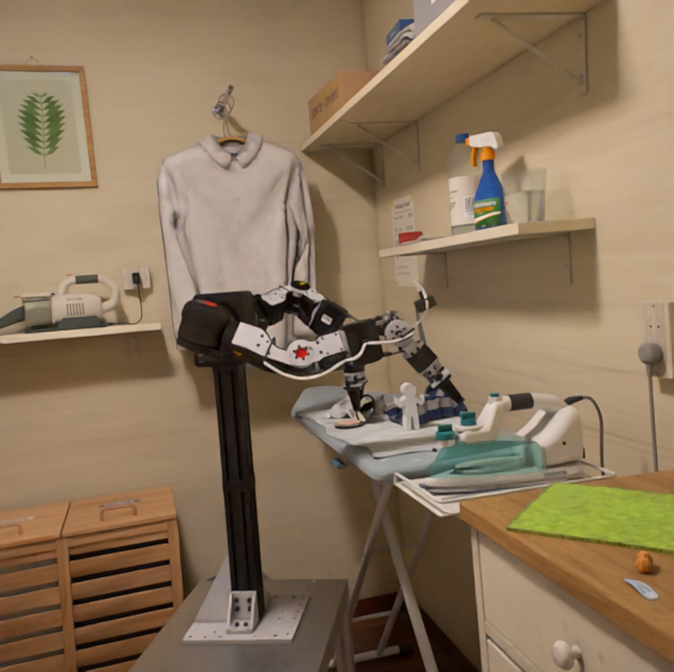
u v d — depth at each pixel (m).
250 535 1.680
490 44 1.571
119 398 2.478
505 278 1.813
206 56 2.514
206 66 2.515
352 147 2.601
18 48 2.362
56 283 2.413
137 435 2.498
